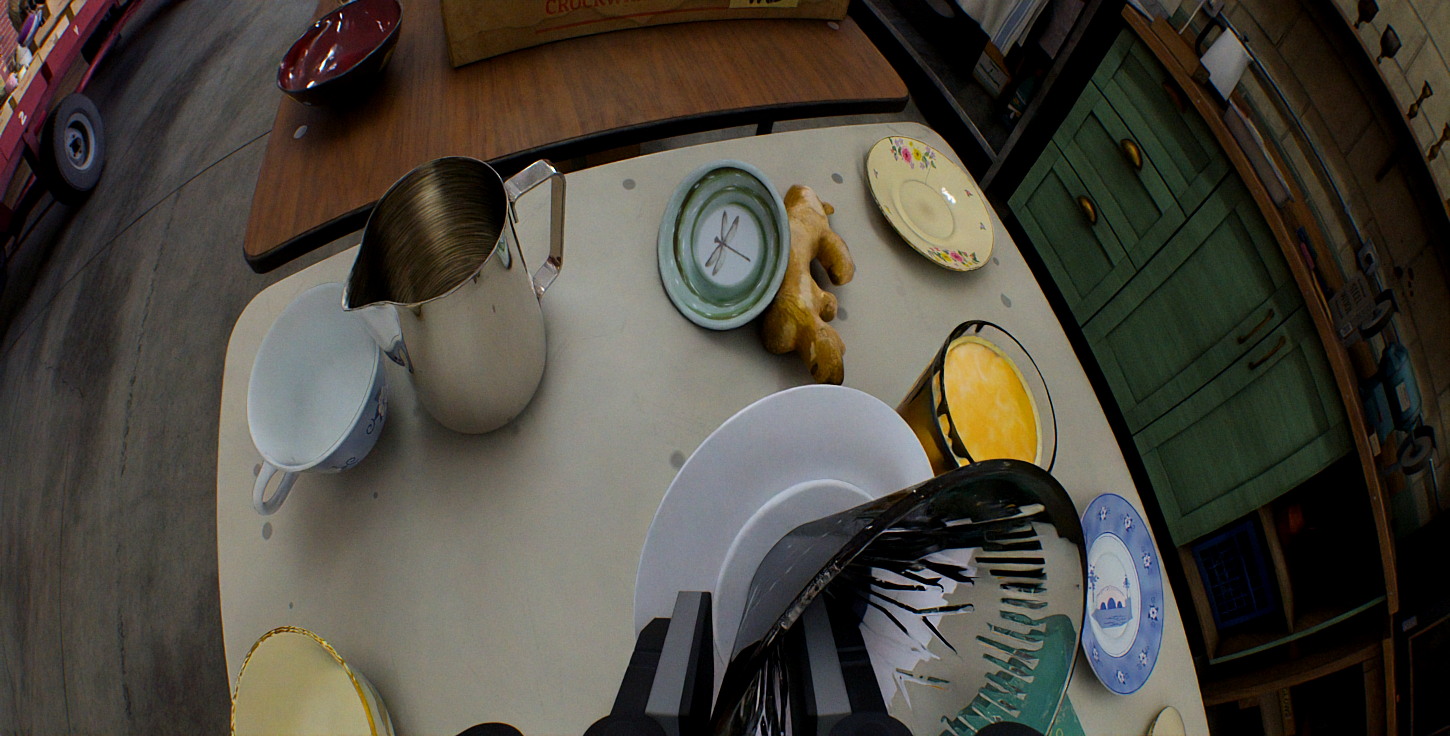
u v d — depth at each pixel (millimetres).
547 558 242
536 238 322
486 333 201
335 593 201
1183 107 841
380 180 316
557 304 304
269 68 1322
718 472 135
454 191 218
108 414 629
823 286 356
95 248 760
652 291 323
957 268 369
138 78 1162
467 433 249
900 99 504
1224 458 928
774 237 303
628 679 73
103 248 781
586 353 295
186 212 970
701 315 315
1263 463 791
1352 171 526
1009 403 211
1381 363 465
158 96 1141
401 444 245
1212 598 1034
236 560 185
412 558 223
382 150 329
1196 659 1079
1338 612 498
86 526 477
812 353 294
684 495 132
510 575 233
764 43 488
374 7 352
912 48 1735
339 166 314
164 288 849
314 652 157
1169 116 903
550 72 401
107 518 534
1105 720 254
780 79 461
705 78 436
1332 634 673
